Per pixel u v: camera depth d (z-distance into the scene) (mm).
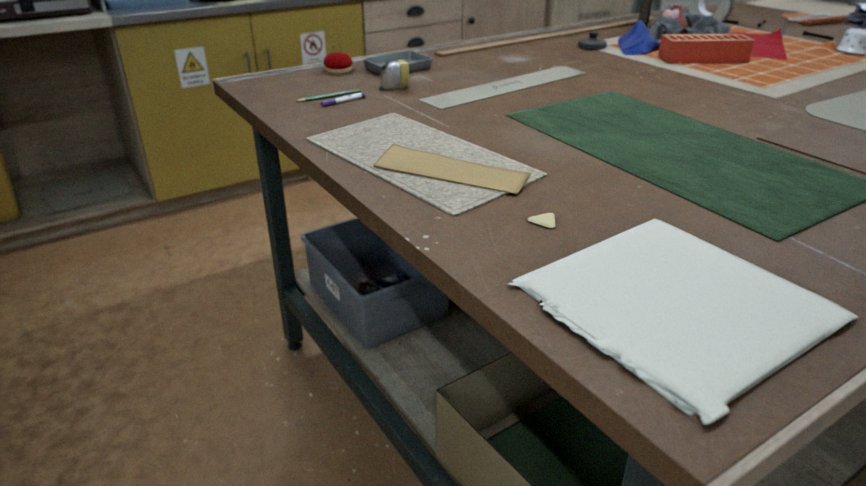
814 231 990
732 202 1068
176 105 2704
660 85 1661
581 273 865
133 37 2500
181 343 2129
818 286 858
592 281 848
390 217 1024
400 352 1682
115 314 2266
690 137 1328
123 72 2552
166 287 2413
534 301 826
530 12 3553
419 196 1081
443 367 1632
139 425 1814
